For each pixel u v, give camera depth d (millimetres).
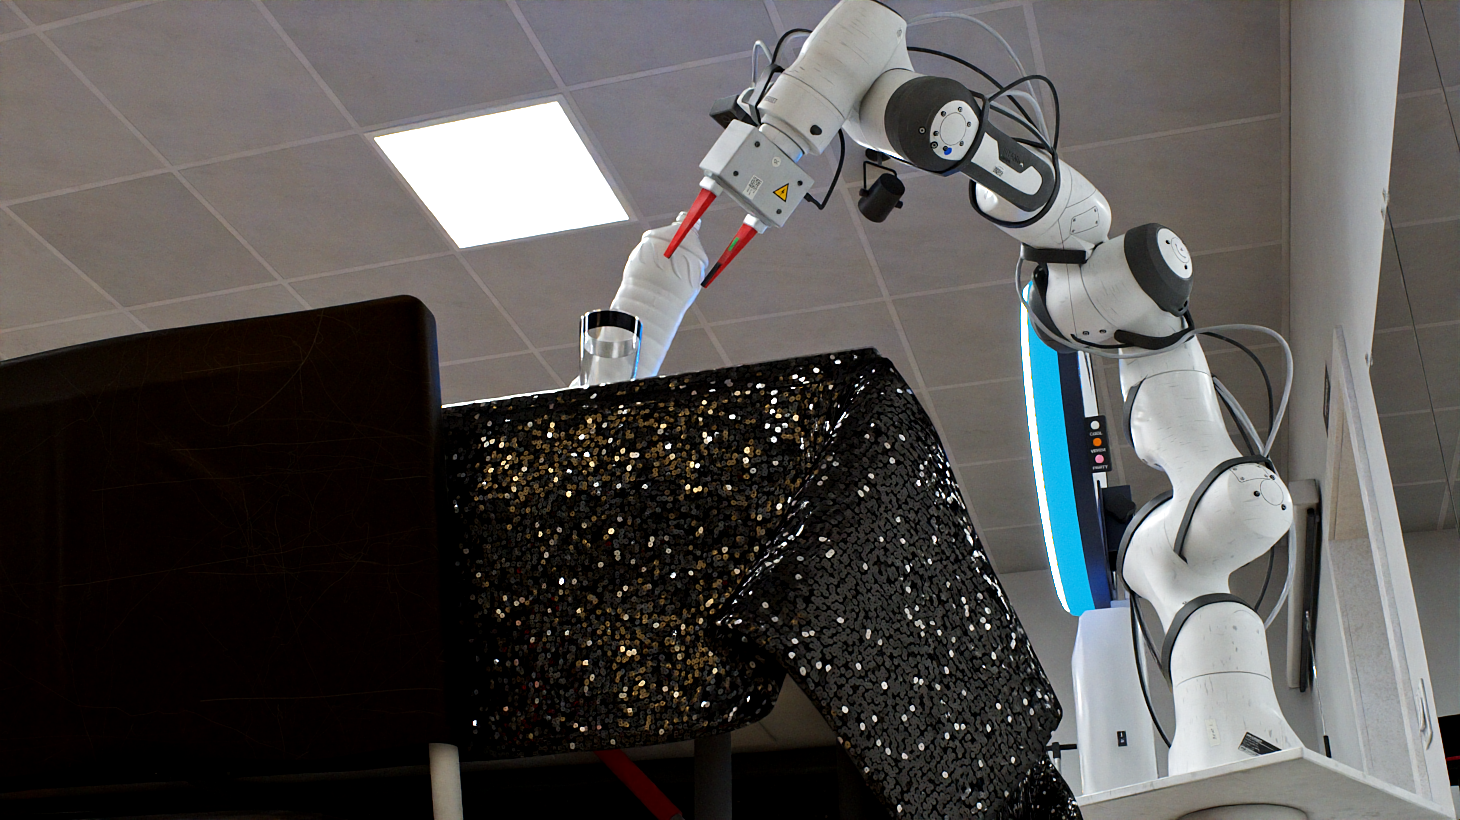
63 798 1885
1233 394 5473
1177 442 1858
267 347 1066
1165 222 4592
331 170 4461
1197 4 3798
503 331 5213
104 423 1093
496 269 4890
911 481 927
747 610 841
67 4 3876
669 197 4544
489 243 4753
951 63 4011
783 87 1700
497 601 1033
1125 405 1940
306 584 1035
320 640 1031
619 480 1021
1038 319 1967
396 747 1042
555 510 1029
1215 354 5240
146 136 4337
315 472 1045
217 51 4024
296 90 4156
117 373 1096
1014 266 4813
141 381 1088
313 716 1030
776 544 886
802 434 997
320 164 4437
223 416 1066
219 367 1072
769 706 897
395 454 1033
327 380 1051
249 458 1056
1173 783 1586
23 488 1112
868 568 874
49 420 1109
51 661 1091
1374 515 3426
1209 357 5258
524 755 1009
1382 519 3375
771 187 1715
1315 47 3434
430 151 4357
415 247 4793
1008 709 894
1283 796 1612
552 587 1018
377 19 3912
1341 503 4289
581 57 4023
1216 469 1794
